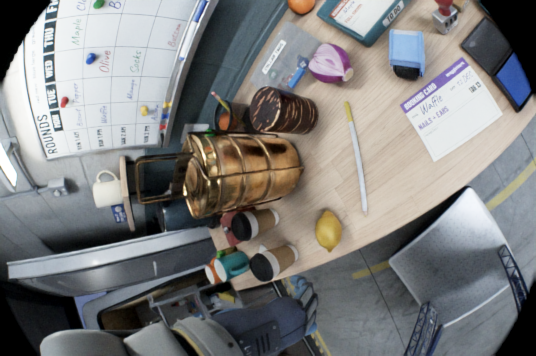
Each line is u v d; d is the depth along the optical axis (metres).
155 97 0.394
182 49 0.294
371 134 0.269
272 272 0.358
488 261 0.417
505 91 0.079
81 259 0.498
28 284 0.309
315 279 1.515
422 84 0.188
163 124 0.476
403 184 0.241
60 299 1.405
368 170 0.284
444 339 0.620
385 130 0.250
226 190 0.279
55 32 0.106
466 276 0.508
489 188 0.510
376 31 0.198
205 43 0.348
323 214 0.330
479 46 0.090
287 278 1.788
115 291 1.187
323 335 1.490
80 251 0.499
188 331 0.098
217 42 0.359
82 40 0.167
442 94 0.167
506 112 0.092
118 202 0.480
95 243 0.833
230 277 0.545
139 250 0.674
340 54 0.229
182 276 1.520
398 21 0.177
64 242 0.635
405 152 0.232
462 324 0.544
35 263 0.334
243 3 0.289
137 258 0.677
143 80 0.336
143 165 0.595
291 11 0.324
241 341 0.110
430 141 0.198
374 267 1.099
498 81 0.083
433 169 0.202
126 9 0.177
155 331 0.086
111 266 0.594
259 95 0.302
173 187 0.292
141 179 0.646
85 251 0.518
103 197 0.435
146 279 1.134
